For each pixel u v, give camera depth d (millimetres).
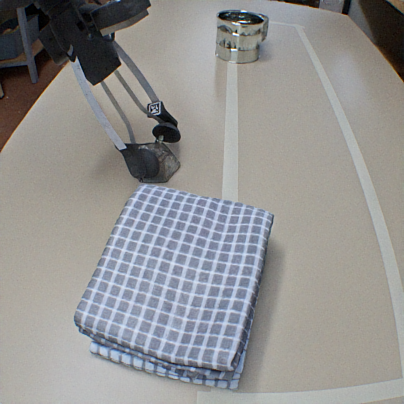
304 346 299
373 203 426
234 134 507
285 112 556
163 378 275
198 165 459
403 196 438
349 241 384
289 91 605
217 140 496
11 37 1708
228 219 317
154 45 723
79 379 266
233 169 456
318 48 769
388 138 530
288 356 292
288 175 454
